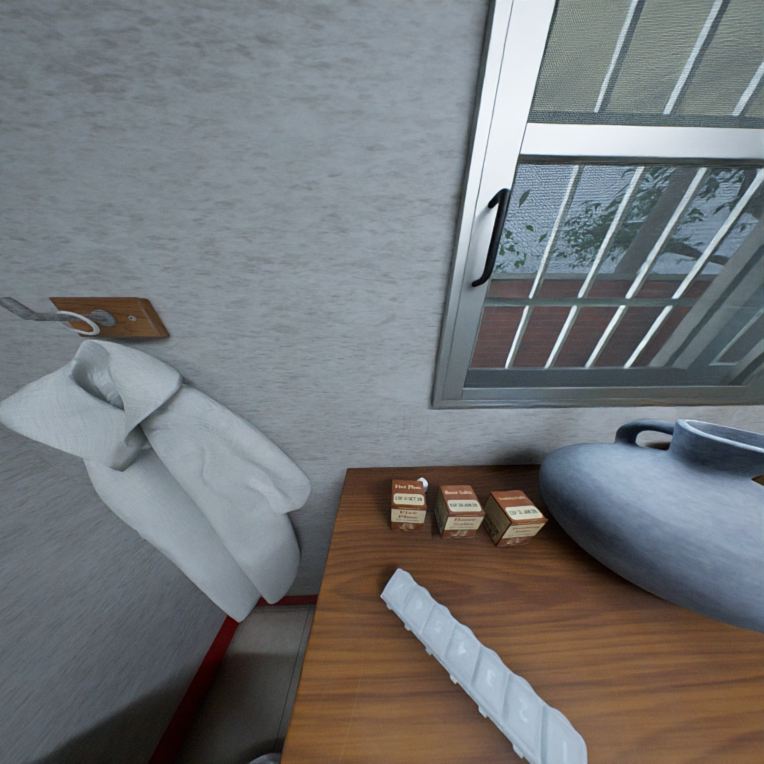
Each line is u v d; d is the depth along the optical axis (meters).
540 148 0.176
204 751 0.612
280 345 0.271
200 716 0.666
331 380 0.302
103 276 0.224
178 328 0.256
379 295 0.242
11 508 0.341
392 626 0.194
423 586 0.224
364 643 0.184
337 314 0.252
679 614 0.202
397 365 0.292
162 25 0.144
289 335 0.264
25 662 0.352
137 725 0.509
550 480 0.256
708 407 0.352
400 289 0.239
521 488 0.356
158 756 0.555
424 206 0.200
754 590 0.141
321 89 0.160
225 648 0.793
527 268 0.229
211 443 0.295
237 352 0.275
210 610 0.727
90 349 0.224
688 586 0.157
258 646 0.810
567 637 0.188
